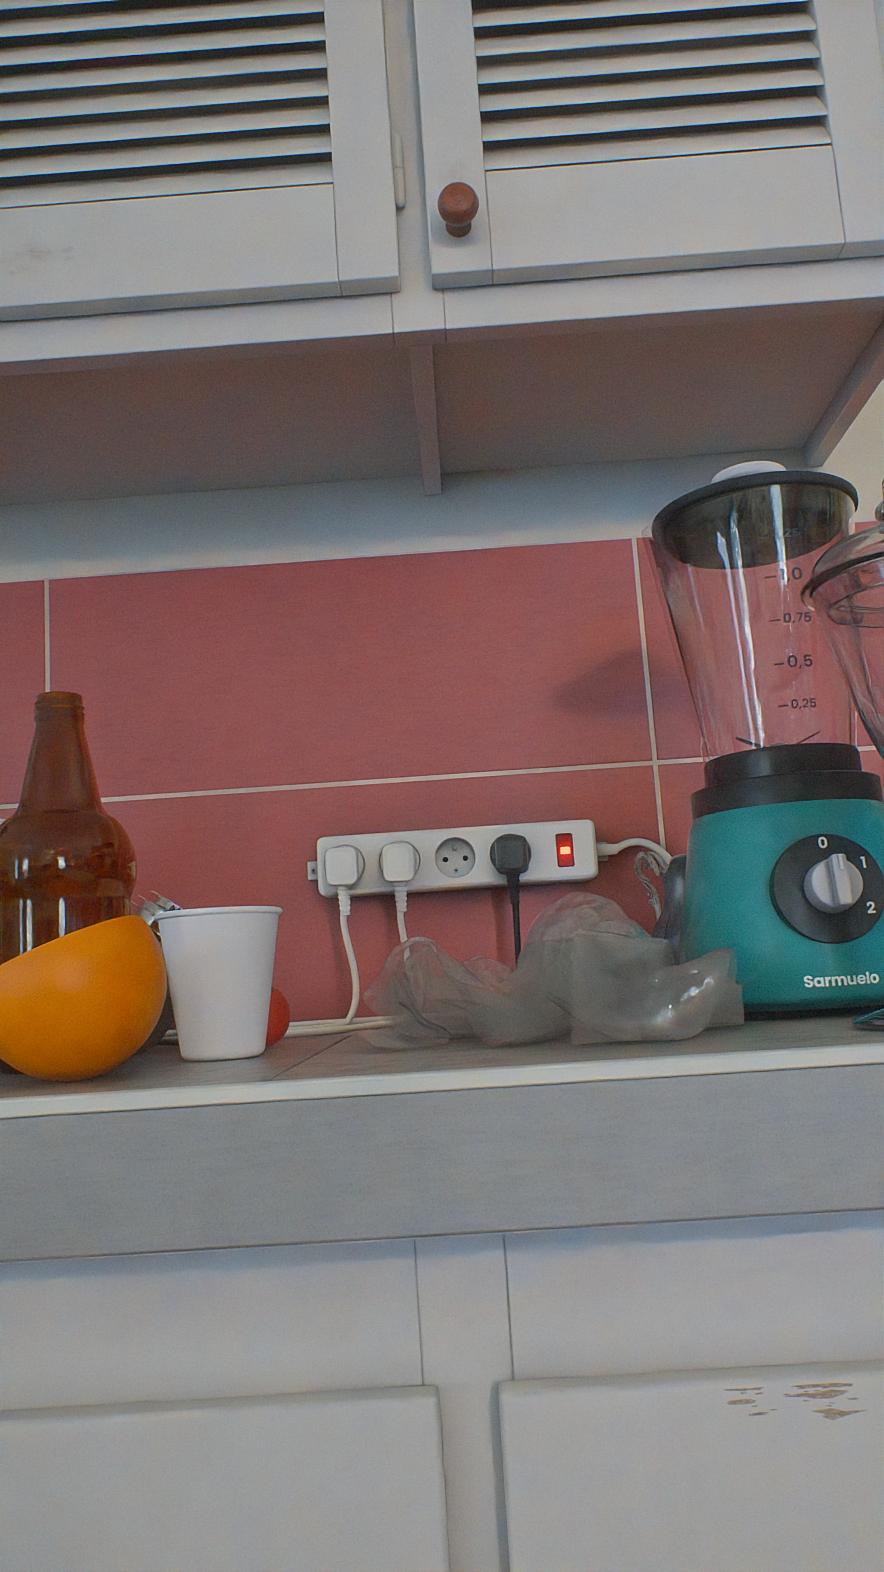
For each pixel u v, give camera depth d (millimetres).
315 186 883
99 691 1160
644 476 1190
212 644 1164
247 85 914
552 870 1079
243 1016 698
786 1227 580
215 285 872
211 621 1168
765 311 890
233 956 696
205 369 963
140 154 901
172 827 1136
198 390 996
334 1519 546
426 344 907
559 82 967
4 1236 511
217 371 967
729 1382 551
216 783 1142
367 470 1174
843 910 730
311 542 1189
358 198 880
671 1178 507
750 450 1185
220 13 912
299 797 1137
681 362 1001
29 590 1179
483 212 875
